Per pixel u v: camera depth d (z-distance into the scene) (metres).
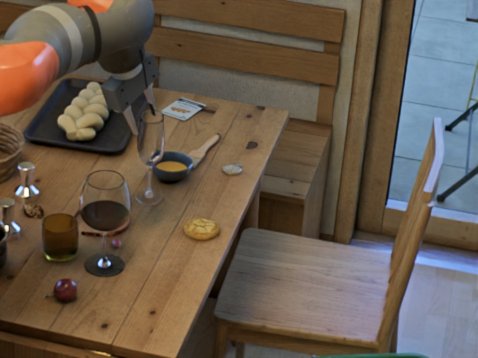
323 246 3.231
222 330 2.947
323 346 2.921
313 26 3.690
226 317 2.931
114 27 2.269
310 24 3.690
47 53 2.086
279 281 3.077
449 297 3.837
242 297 3.007
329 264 3.158
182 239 2.686
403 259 2.768
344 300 3.021
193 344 3.554
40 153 2.981
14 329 2.390
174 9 3.781
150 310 2.449
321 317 2.953
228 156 3.027
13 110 2.022
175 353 2.332
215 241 2.687
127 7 2.300
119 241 2.641
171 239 2.683
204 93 3.929
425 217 2.696
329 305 2.998
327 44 3.730
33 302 2.446
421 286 3.883
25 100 2.024
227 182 2.915
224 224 2.750
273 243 3.230
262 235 3.261
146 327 2.399
